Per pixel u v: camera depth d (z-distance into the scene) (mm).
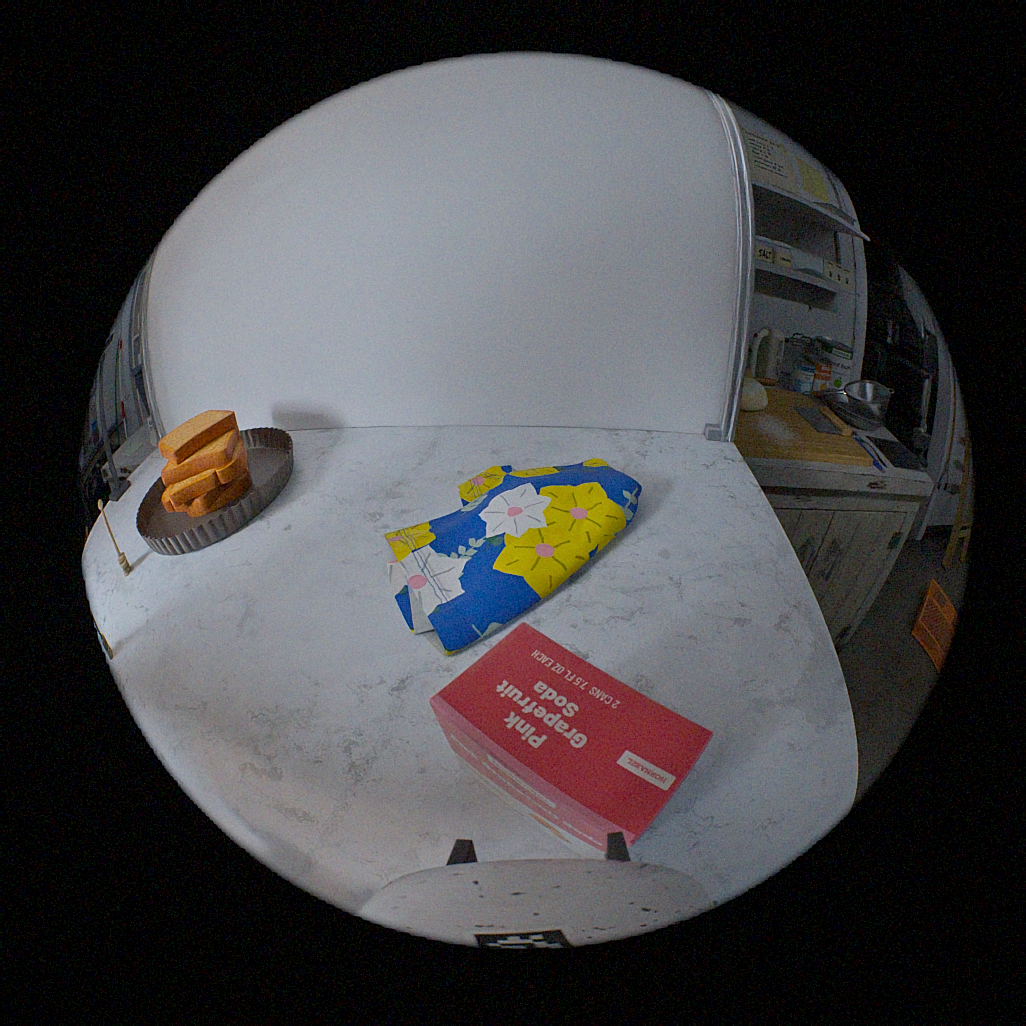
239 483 446
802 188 826
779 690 227
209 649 258
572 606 309
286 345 528
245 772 176
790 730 199
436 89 291
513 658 172
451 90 294
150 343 520
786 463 737
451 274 461
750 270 390
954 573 1239
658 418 539
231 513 378
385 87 271
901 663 995
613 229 408
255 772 179
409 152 362
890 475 696
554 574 317
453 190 396
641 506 410
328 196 396
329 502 434
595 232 414
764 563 332
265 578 334
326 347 528
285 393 575
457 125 337
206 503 390
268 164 339
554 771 128
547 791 121
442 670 264
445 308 487
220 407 599
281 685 243
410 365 535
